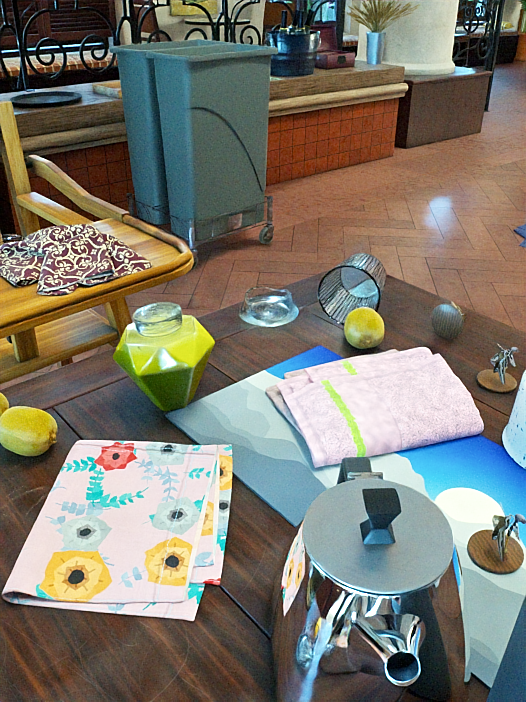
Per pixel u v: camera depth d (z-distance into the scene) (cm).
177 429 64.2
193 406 67.1
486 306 253.5
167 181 277.0
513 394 69.8
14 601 46.1
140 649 43.2
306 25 380.6
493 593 46.9
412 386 65.0
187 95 246.0
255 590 47.6
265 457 60.2
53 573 47.5
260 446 61.6
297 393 65.3
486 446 61.6
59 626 44.7
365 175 413.1
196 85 245.6
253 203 292.4
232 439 62.4
